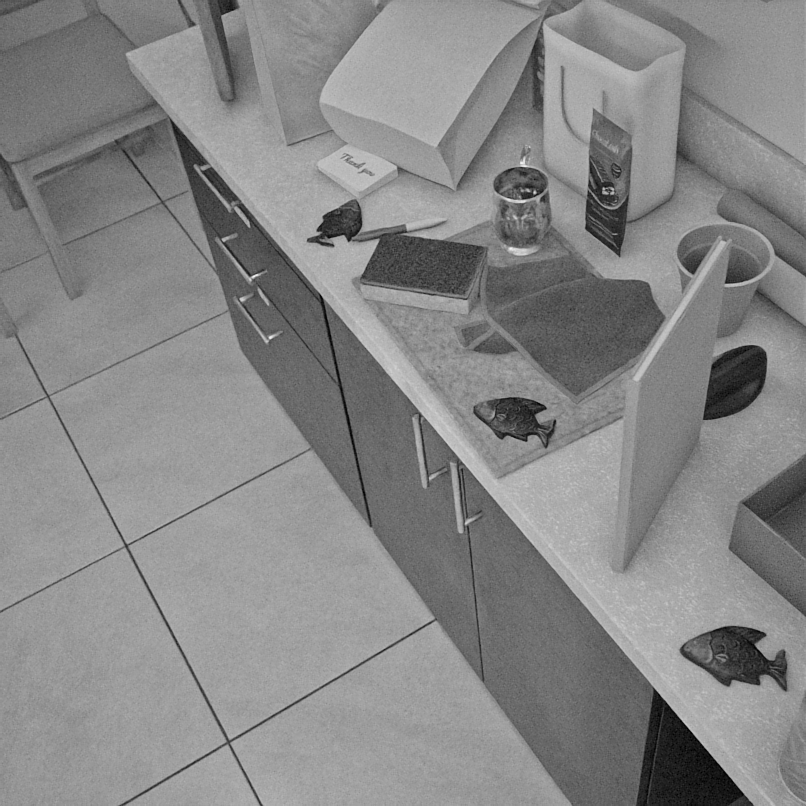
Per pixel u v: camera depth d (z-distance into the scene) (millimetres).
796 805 991
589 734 1533
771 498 1153
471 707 2046
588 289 1406
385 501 1981
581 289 1403
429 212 1594
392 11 1635
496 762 1972
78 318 2872
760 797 1008
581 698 1488
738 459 1248
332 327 1744
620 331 1380
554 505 1234
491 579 1607
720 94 1508
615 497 1232
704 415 1280
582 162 1538
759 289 1398
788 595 1117
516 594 1532
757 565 1139
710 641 1091
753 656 1079
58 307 2908
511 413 1307
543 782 1939
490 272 1465
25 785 2038
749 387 1291
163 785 2010
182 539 2369
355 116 1580
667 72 1394
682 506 1215
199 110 1832
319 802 1958
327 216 1599
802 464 1146
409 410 1578
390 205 1614
